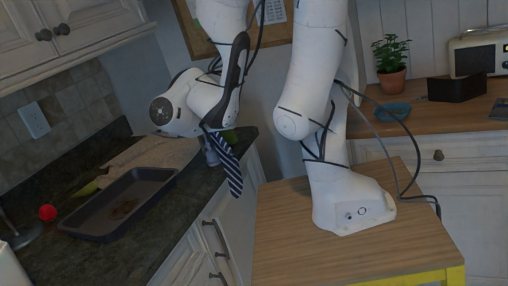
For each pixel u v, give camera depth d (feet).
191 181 3.856
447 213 4.469
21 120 4.179
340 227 3.155
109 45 3.922
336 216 3.117
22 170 4.157
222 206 4.120
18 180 4.111
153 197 3.544
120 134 5.427
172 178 3.707
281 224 3.443
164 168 3.947
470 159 4.063
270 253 3.139
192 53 6.216
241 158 4.566
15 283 2.709
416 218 3.066
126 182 4.075
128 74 5.737
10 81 2.962
